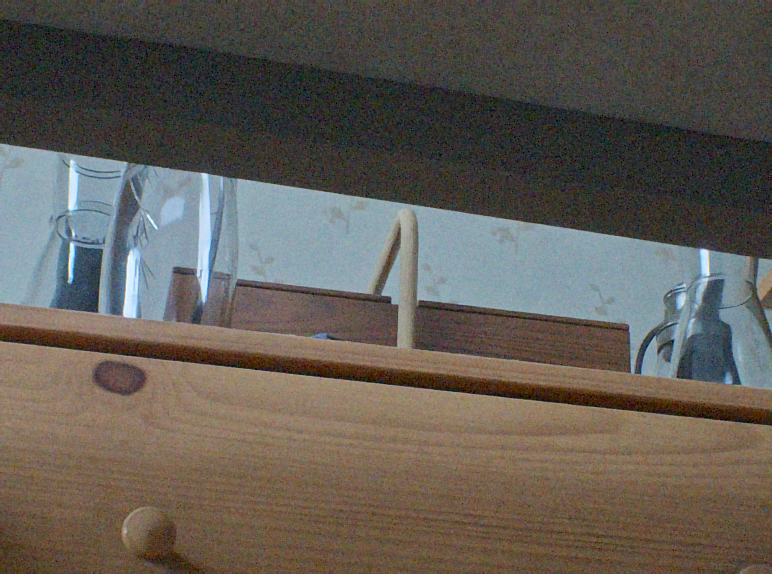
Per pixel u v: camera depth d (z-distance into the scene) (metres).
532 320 1.450
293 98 0.985
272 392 1.160
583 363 1.441
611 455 1.182
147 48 0.978
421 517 1.140
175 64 0.977
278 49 0.984
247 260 1.697
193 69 0.979
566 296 1.738
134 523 1.076
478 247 1.746
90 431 1.127
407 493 1.146
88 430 1.128
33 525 1.094
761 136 1.039
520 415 1.183
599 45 0.969
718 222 1.030
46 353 1.145
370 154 0.982
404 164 0.990
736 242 1.049
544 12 0.945
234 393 1.156
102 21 0.967
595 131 1.020
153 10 0.956
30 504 1.100
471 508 1.149
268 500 1.128
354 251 1.721
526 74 0.995
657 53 0.973
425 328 1.430
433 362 1.186
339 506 1.134
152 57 0.976
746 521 1.177
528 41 0.968
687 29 0.952
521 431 1.178
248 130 0.969
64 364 1.144
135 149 0.986
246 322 1.406
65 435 1.123
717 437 1.201
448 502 1.148
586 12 0.943
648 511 1.168
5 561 1.081
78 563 1.089
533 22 0.953
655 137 1.027
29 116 0.961
